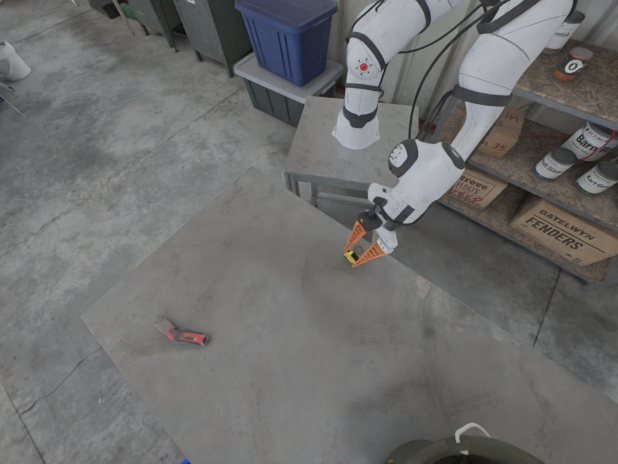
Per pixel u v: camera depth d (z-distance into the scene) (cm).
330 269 73.5
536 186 125.6
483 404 57.1
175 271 74.9
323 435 55.5
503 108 53.1
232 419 57.4
